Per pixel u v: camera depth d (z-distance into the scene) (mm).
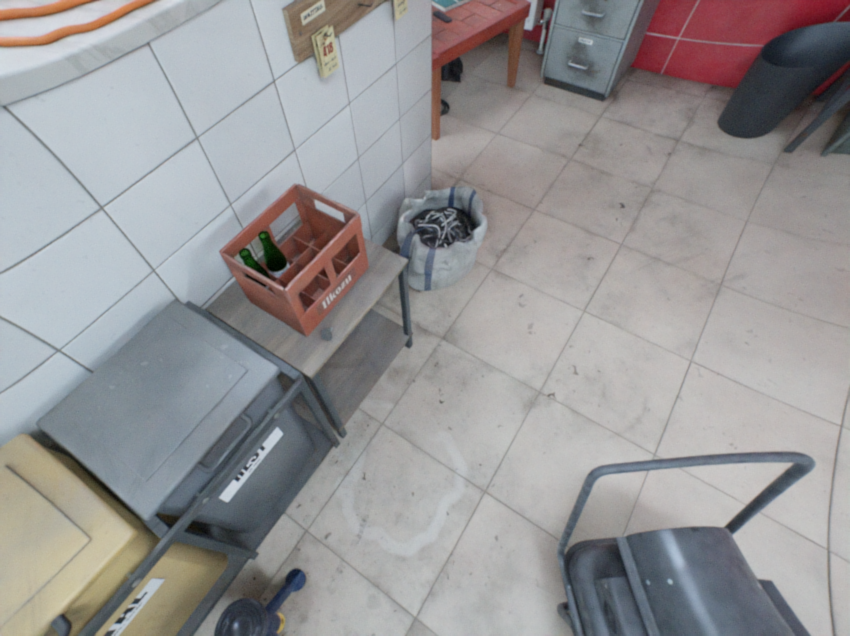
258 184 1238
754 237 1952
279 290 1018
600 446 1513
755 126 2224
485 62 2769
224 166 1116
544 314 1796
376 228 1914
